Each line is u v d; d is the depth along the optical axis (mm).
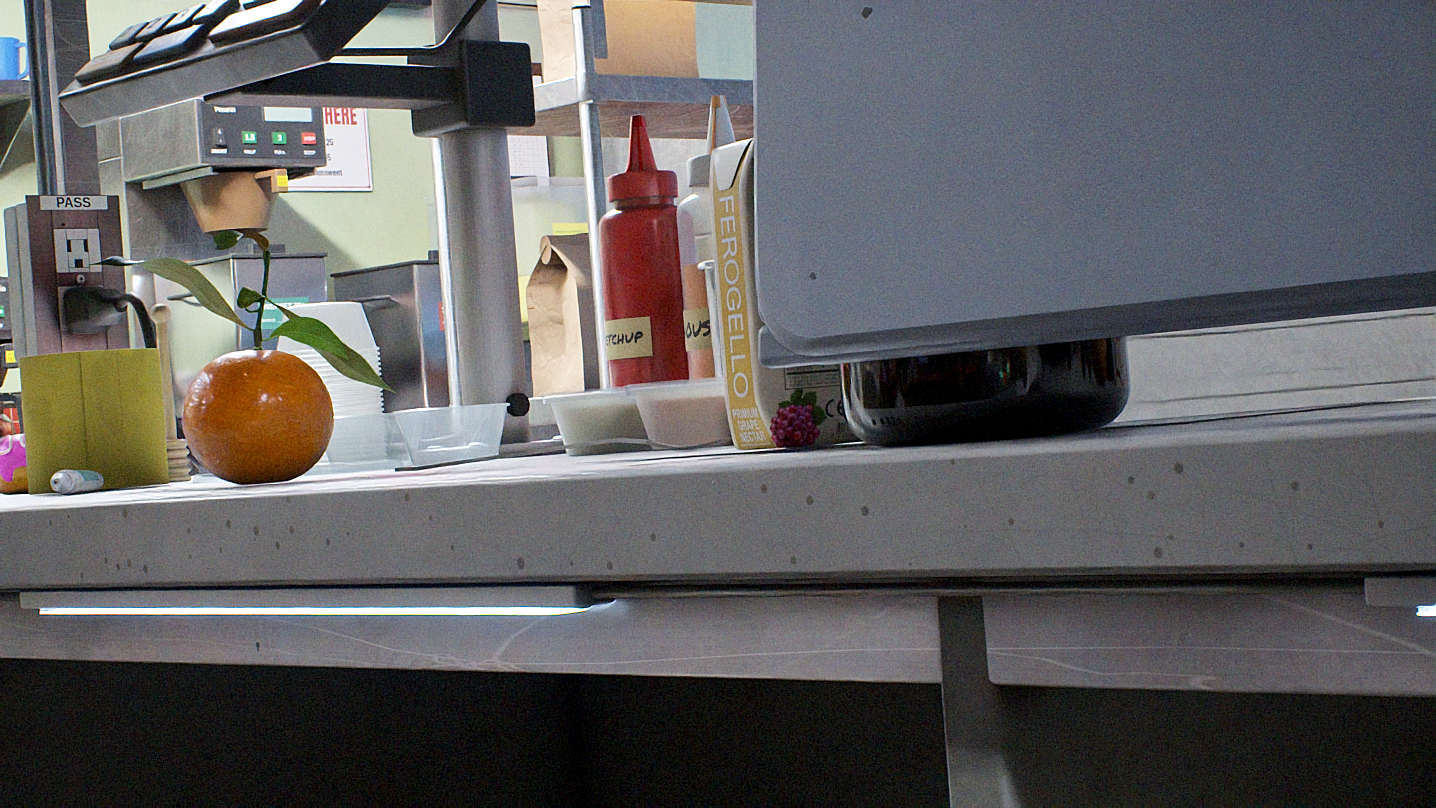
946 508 671
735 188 877
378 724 1301
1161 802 736
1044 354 765
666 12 3580
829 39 737
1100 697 721
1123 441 631
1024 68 684
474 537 815
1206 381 904
